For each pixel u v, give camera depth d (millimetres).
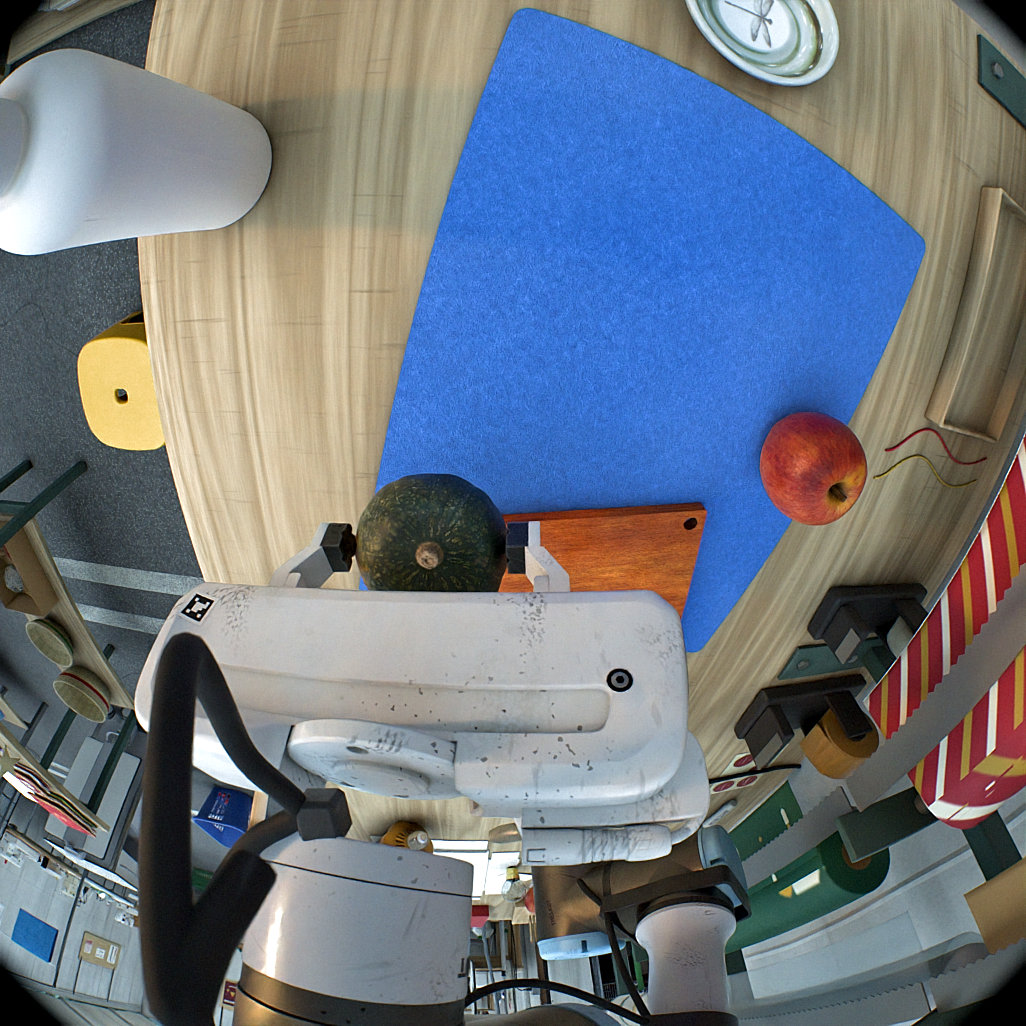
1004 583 205
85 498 1197
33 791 796
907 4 117
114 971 2819
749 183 202
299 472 283
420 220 213
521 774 117
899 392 275
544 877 393
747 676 435
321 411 264
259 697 137
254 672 144
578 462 289
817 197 203
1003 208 187
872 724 414
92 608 1458
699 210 211
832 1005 197
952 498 334
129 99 76
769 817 425
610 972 2436
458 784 116
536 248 221
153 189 111
